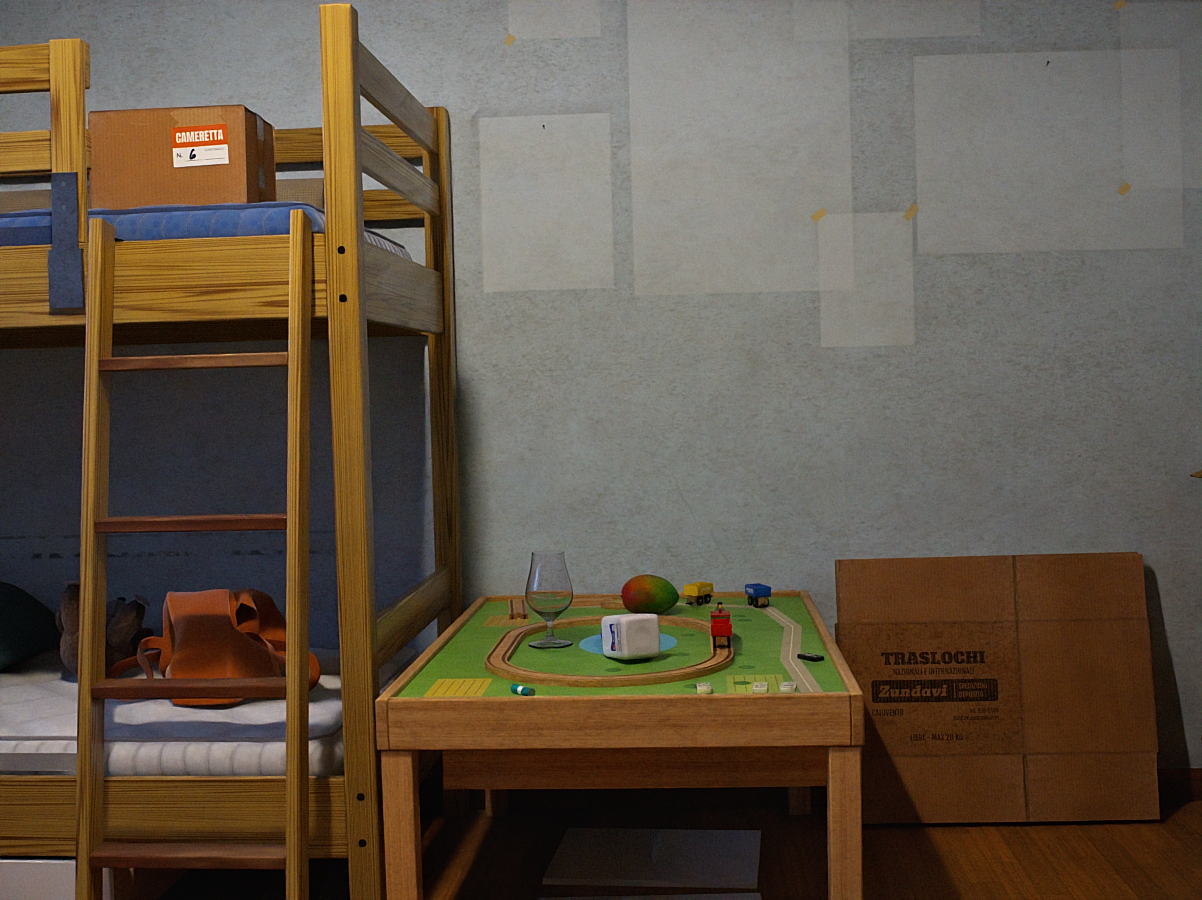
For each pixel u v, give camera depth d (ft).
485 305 10.816
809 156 10.606
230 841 7.904
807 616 9.718
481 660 8.457
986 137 10.512
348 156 7.681
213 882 9.418
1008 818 10.130
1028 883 8.985
